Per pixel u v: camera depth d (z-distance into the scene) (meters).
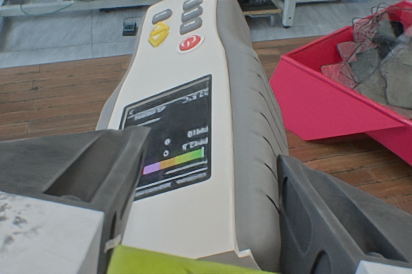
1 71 0.588
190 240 0.099
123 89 0.168
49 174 0.070
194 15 0.185
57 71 0.589
